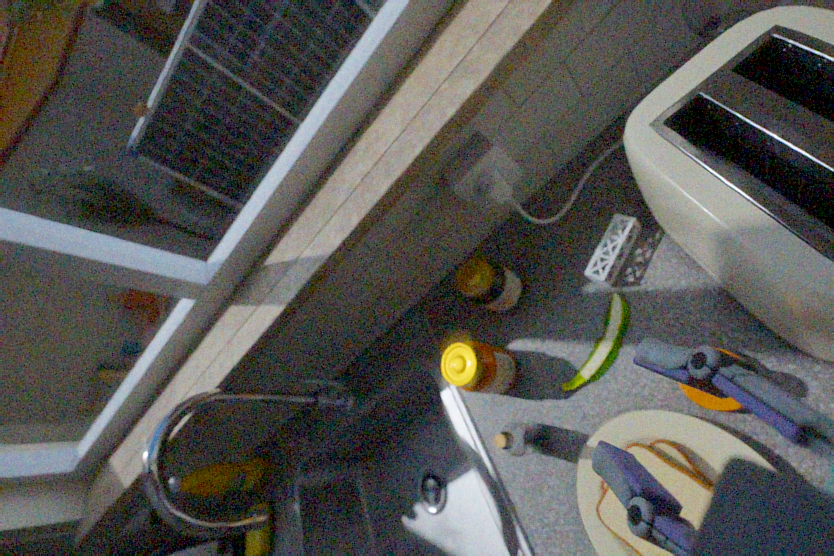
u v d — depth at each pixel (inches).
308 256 21.12
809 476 13.11
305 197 23.69
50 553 39.53
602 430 17.10
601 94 20.78
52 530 36.50
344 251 19.74
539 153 22.40
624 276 18.99
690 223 12.48
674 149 12.18
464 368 19.14
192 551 32.08
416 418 33.18
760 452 14.04
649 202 16.08
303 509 31.05
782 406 3.60
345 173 21.03
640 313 18.01
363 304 27.20
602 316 19.15
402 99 19.22
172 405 29.11
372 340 30.63
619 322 18.27
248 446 37.98
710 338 15.96
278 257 23.81
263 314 22.89
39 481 36.46
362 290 25.95
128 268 22.87
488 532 26.33
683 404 15.92
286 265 22.70
